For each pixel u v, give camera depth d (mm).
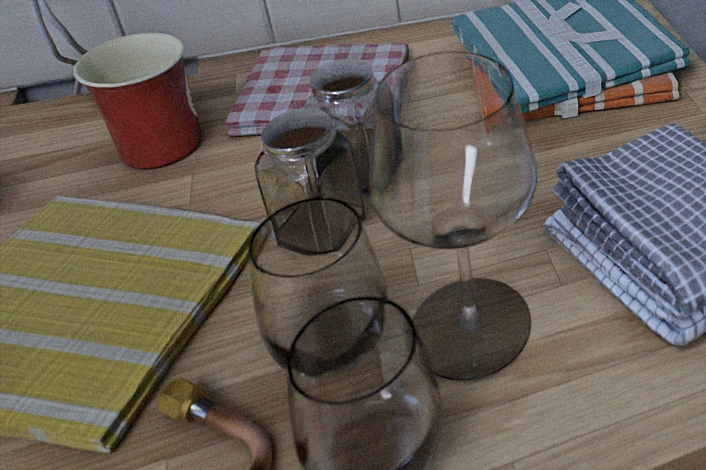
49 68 841
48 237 632
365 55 880
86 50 765
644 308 601
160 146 725
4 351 541
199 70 880
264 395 540
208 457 502
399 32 962
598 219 609
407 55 908
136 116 699
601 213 606
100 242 629
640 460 508
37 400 511
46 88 859
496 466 502
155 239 633
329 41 940
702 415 536
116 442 504
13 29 807
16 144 762
